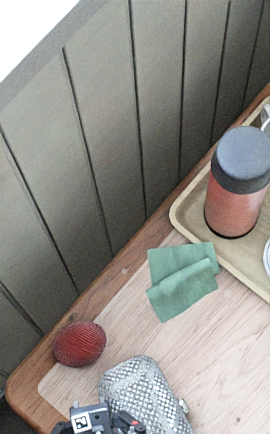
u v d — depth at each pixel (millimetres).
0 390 1976
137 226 2008
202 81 1636
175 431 1276
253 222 1366
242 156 1151
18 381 1360
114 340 1373
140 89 1370
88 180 1464
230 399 1342
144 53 1275
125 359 1364
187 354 1364
